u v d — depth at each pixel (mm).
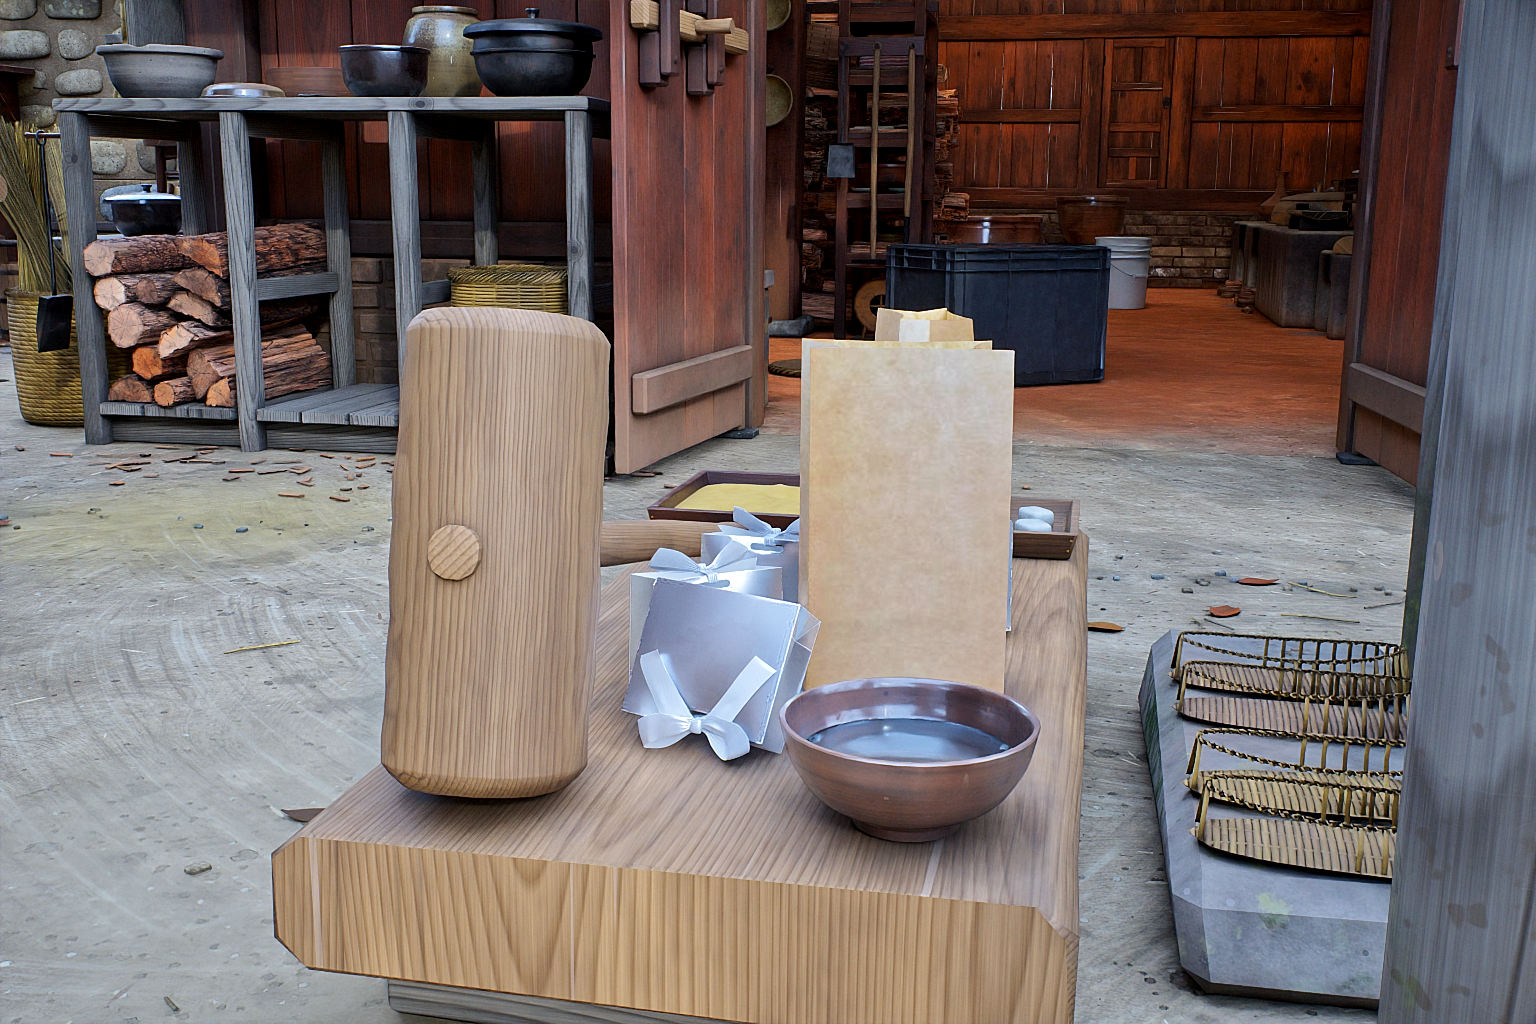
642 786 1009
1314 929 1095
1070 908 875
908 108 5679
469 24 3488
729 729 1039
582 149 3147
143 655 1937
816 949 879
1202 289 9853
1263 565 2464
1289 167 9727
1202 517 2830
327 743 1634
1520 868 629
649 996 908
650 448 3143
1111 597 2259
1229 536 2673
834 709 1000
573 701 950
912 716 1012
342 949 947
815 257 6542
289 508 2838
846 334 6460
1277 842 1138
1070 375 4799
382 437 3424
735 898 884
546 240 3783
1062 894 886
